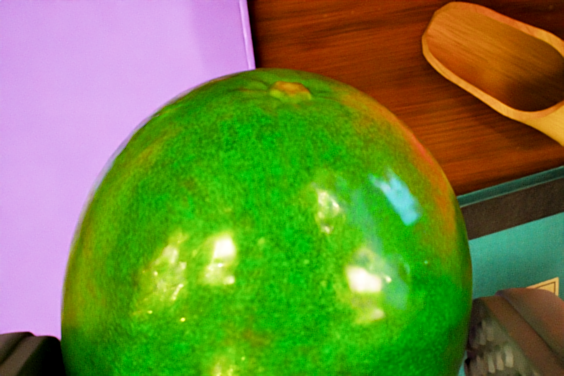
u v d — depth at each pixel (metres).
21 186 0.364
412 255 0.091
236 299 0.085
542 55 0.424
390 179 0.092
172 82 0.365
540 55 0.424
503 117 0.440
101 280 0.092
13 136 0.354
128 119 0.366
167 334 0.087
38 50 0.342
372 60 0.403
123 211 0.092
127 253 0.090
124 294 0.090
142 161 0.094
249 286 0.085
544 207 0.456
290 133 0.090
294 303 0.085
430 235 0.094
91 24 0.345
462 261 0.099
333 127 0.092
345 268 0.087
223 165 0.088
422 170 0.097
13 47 0.339
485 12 0.400
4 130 0.351
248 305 0.085
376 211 0.090
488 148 0.445
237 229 0.086
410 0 0.396
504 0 0.412
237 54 0.369
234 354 0.086
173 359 0.087
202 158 0.089
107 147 0.368
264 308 0.085
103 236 0.094
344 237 0.087
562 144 0.431
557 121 0.409
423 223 0.093
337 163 0.090
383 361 0.090
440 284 0.094
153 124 0.098
